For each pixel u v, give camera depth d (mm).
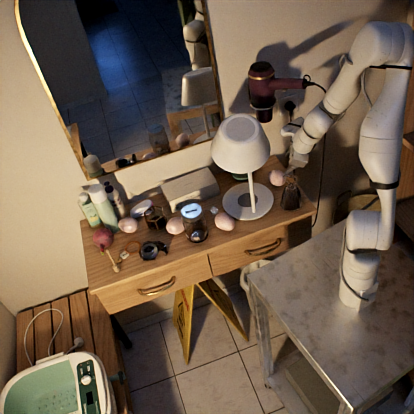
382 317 1102
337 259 1260
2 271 1657
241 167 1307
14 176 1402
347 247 984
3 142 1310
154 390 1929
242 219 1475
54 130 1343
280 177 1539
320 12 1370
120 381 1450
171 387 1928
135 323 2160
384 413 1563
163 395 1905
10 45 1130
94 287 1372
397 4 1438
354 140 1820
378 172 883
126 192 1604
